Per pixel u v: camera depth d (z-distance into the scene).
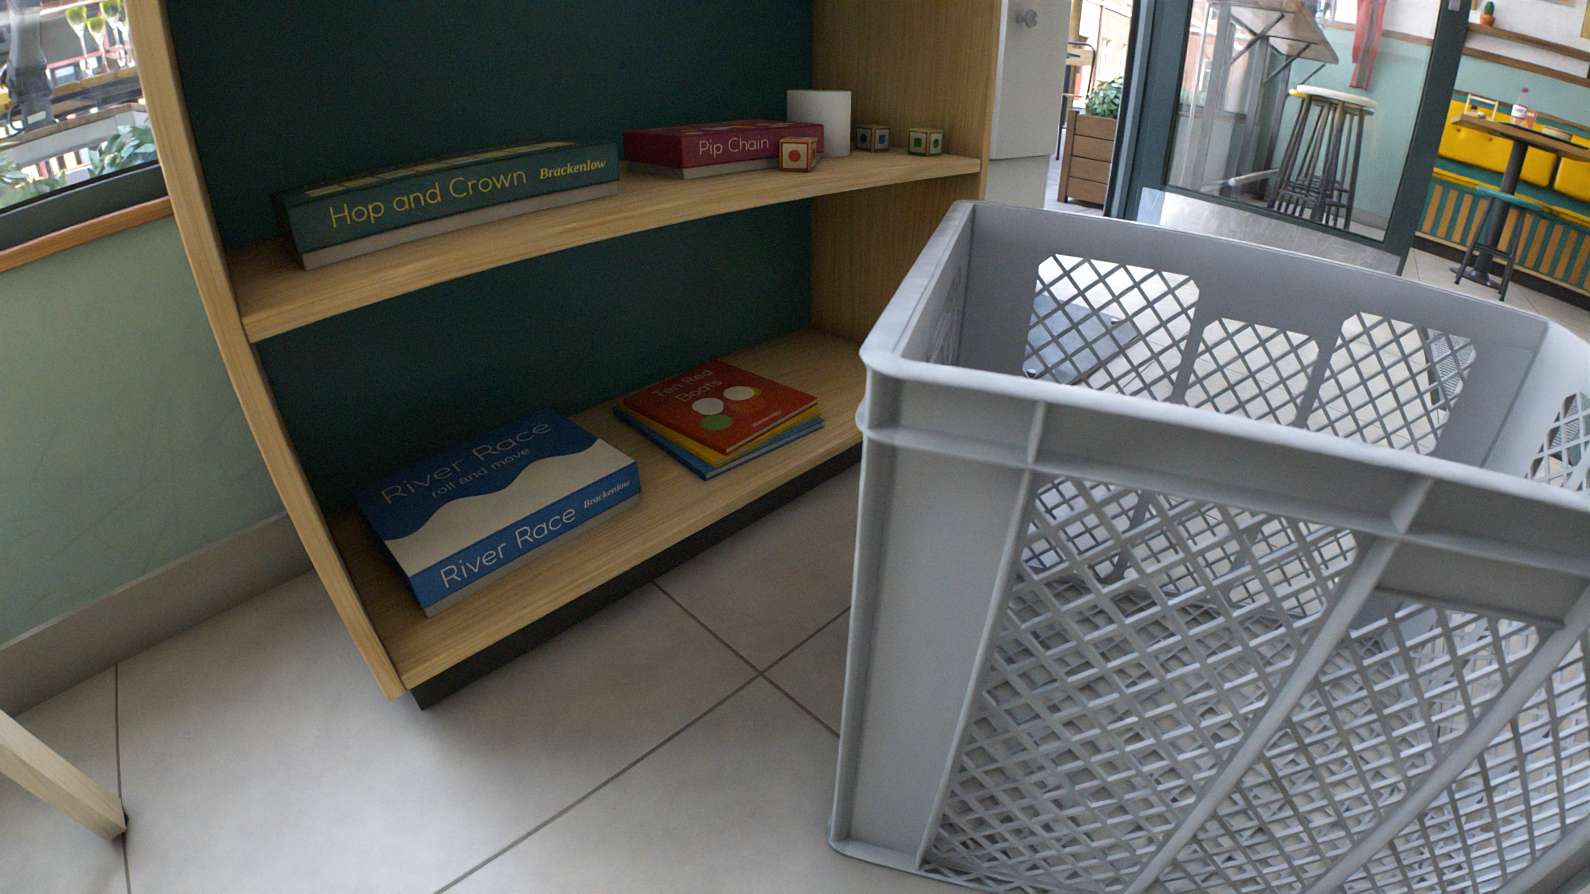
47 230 0.418
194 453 0.588
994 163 1.157
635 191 0.584
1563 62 2.043
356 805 0.482
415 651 0.537
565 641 0.657
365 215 0.425
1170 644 0.289
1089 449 0.254
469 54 0.608
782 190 0.605
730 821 0.496
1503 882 0.294
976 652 0.332
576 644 0.654
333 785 0.495
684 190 0.579
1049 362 1.212
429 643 0.546
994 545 0.294
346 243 0.425
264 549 0.679
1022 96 1.106
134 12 0.223
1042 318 0.588
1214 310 0.527
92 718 0.508
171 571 0.600
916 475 0.288
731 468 0.783
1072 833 0.391
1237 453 0.232
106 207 0.453
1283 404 0.543
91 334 0.470
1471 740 0.249
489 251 0.436
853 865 0.464
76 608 0.526
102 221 0.434
